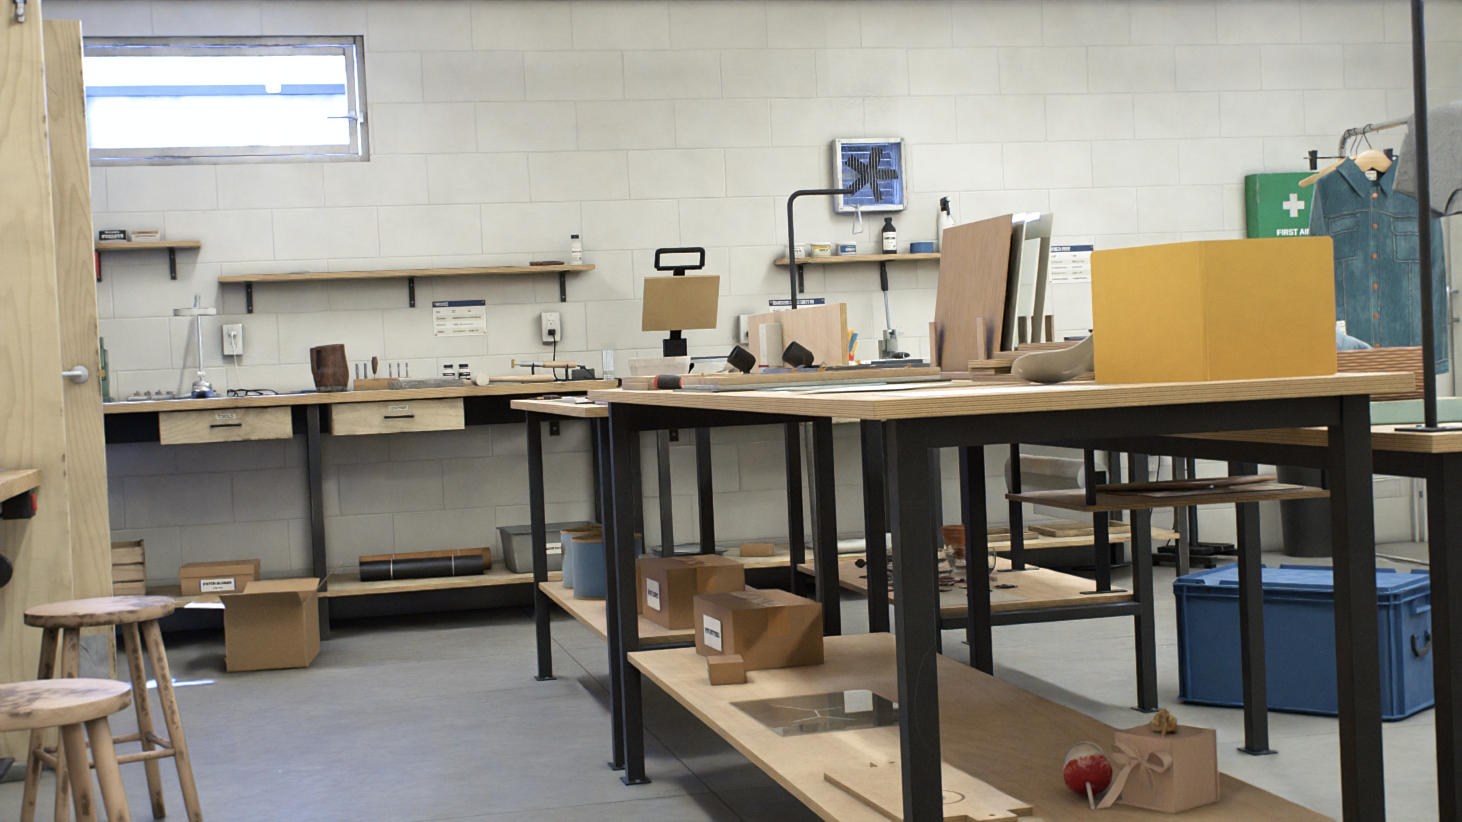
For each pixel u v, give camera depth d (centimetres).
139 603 403.7
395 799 432.9
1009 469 553.6
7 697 287.7
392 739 504.1
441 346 767.1
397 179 762.1
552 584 581.0
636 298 784.7
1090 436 239.5
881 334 808.6
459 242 768.0
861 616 698.8
